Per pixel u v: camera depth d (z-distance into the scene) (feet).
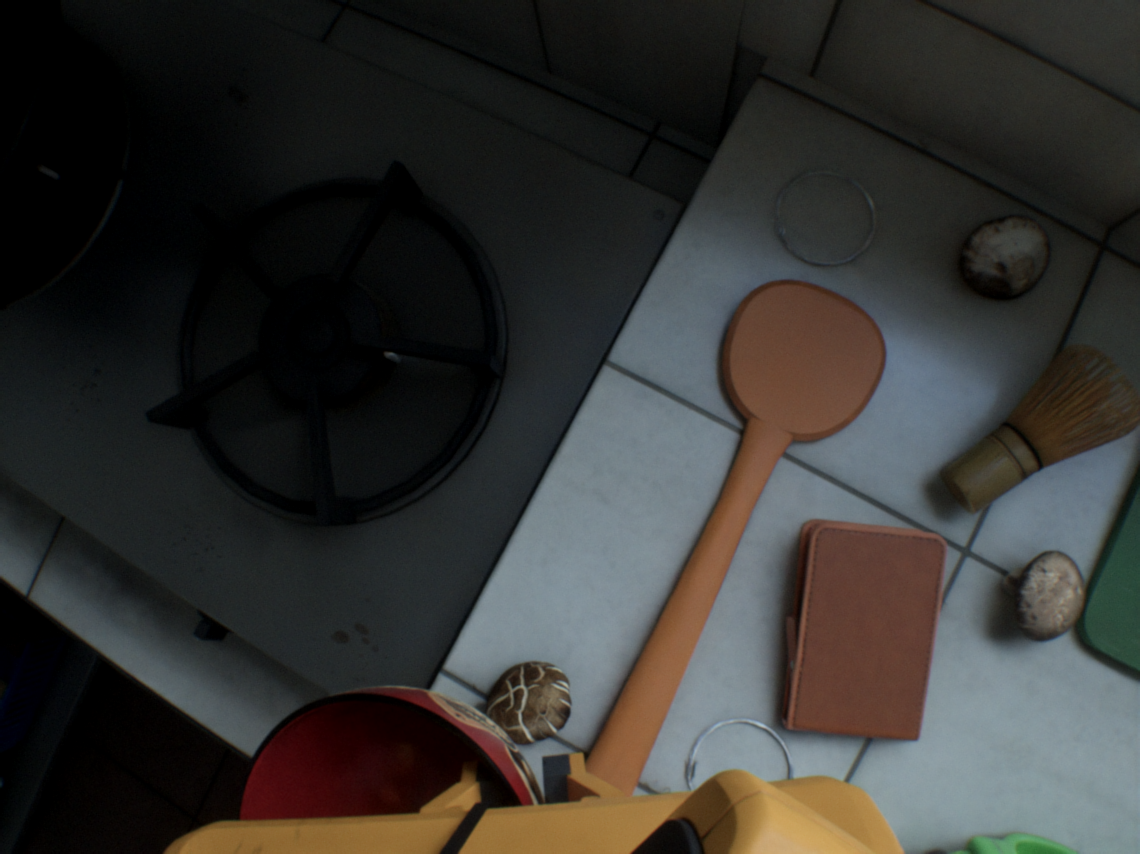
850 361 1.359
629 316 1.461
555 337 1.608
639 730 1.332
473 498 1.596
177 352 1.685
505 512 1.587
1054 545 1.339
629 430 1.437
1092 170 1.257
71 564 2.023
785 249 1.437
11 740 3.794
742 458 1.383
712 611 1.393
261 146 1.719
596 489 1.434
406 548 1.601
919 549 1.273
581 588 1.421
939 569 1.270
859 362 1.357
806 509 1.392
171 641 1.973
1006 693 1.325
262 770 0.890
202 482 1.661
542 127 1.990
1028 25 1.047
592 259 1.614
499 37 1.937
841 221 1.430
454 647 1.438
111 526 1.676
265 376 1.664
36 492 1.705
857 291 1.416
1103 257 1.372
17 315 1.753
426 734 0.997
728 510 1.371
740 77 1.628
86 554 2.021
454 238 1.623
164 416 1.535
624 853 0.625
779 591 1.384
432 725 0.989
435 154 1.672
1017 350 1.376
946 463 1.372
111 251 1.738
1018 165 1.362
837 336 1.363
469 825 0.657
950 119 1.351
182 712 1.958
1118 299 1.363
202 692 1.952
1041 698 1.317
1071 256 1.379
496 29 1.903
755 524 1.399
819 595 1.294
